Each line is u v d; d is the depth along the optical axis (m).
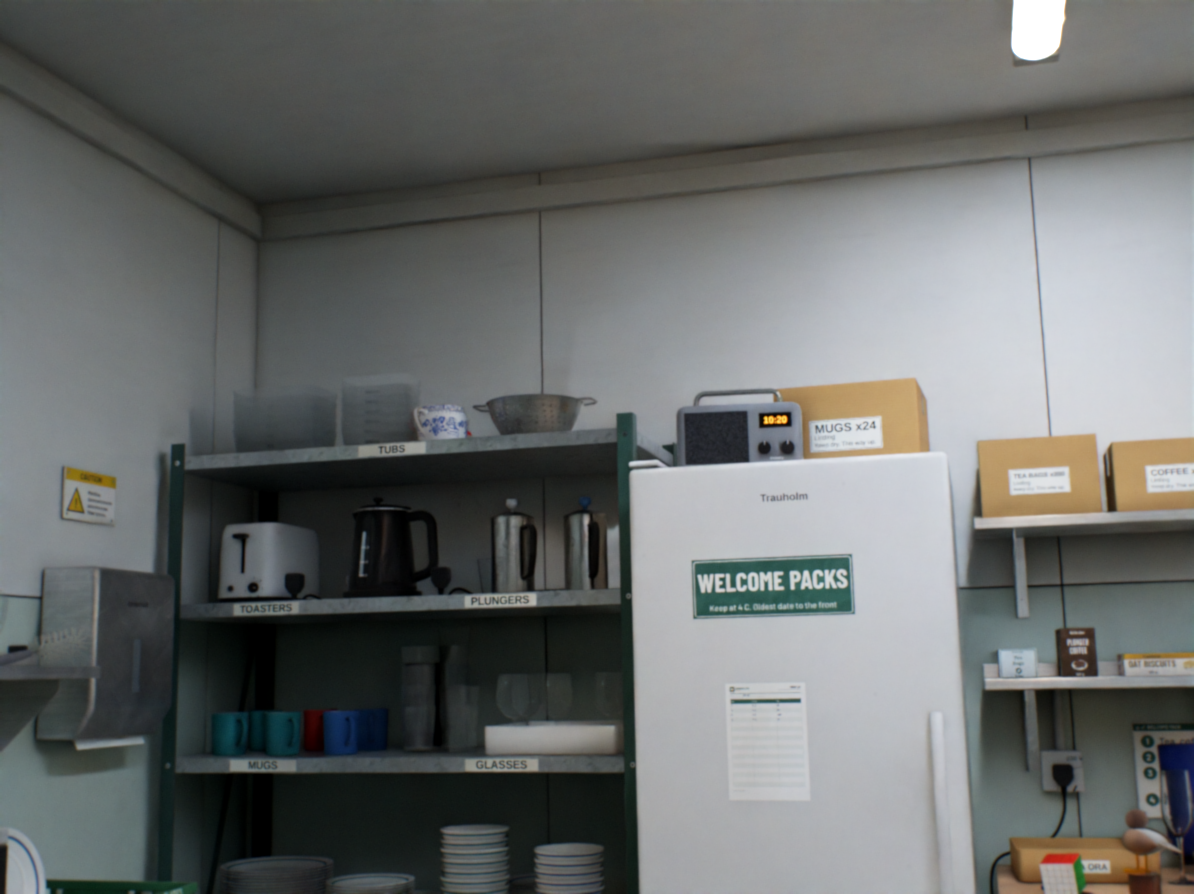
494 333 3.525
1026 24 2.631
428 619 3.450
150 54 2.845
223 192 3.588
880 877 2.437
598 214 3.501
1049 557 3.086
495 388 3.500
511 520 3.034
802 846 2.480
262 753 3.203
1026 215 3.219
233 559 3.220
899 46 2.879
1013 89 3.106
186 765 3.069
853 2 2.684
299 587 3.136
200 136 3.280
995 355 3.187
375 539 3.154
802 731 2.512
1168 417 3.067
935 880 2.413
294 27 2.740
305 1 2.635
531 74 2.977
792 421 2.844
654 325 3.415
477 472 3.322
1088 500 2.866
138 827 3.054
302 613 3.054
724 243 3.401
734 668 2.562
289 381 3.658
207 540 3.405
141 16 2.682
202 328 3.446
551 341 3.480
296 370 3.657
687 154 3.458
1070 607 3.058
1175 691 2.975
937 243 3.263
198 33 2.757
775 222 3.376
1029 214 3.217
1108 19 2.777
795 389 2.945
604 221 3.494
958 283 3.235
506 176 3.586
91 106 3.055
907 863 2.429
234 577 3.210
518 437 2.985
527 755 2.917
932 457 2.528
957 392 3.196
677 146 3.404
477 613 3.172
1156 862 2.704
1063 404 3.130
